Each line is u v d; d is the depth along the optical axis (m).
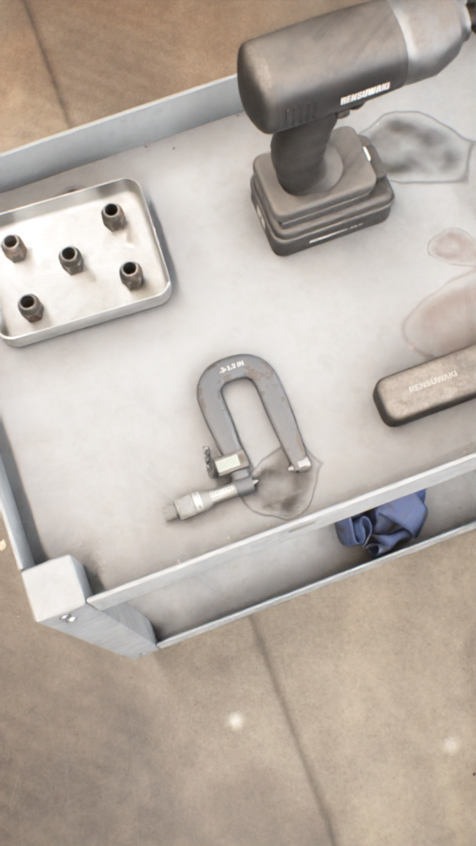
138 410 0.915
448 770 1.525
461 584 1.600
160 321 0.938
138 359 0.928
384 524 1.455
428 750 1.533
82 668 1.576
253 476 0.896
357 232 0.958
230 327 0.935
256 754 1.536
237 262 0.952
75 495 0.894
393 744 1.536
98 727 1.551
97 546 0.882
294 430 0.894
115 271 0.944
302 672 1.568
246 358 0.911
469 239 0.954
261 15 1.893
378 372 0.920
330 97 0.730
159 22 1.893
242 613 1.397
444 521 1.485
